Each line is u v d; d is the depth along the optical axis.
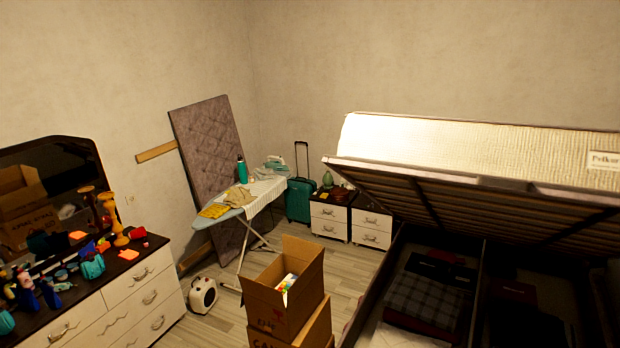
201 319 2.923
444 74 2.994
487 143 1.400
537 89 2.725
